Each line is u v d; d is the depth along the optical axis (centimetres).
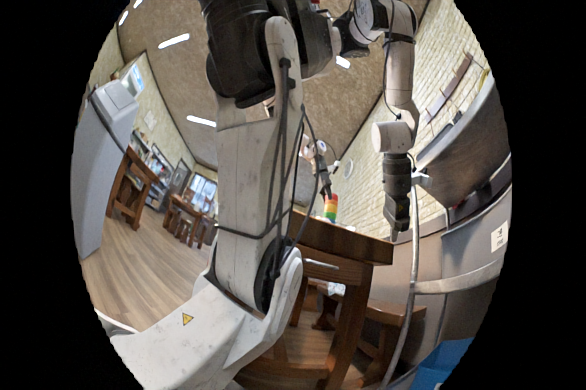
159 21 74.1
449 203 37.2
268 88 21.3
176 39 123.7
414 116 21.0
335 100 196.4
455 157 21.9
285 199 27.6
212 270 25.1
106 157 20.1
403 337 19.0
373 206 138.1
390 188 29.2
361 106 186.8
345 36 32.2
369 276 48.3
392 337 39.2
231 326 14.3
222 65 16.5
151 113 232.0
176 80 210.5
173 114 316.1
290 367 33.0
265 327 15.5
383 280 88.3
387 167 29.2
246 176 20.4
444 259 19.7
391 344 37.4
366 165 175.1
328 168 75.9
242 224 21.0
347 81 164.7
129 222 87.0
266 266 19.7
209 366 8.3
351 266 42.9
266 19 14.6
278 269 19.0
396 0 8.5
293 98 20.0
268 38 13.9
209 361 8.6
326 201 69.4
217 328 13.3
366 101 176.5
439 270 39.8
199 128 349.5
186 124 346.5
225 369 10.4
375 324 73.4
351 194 203.0
